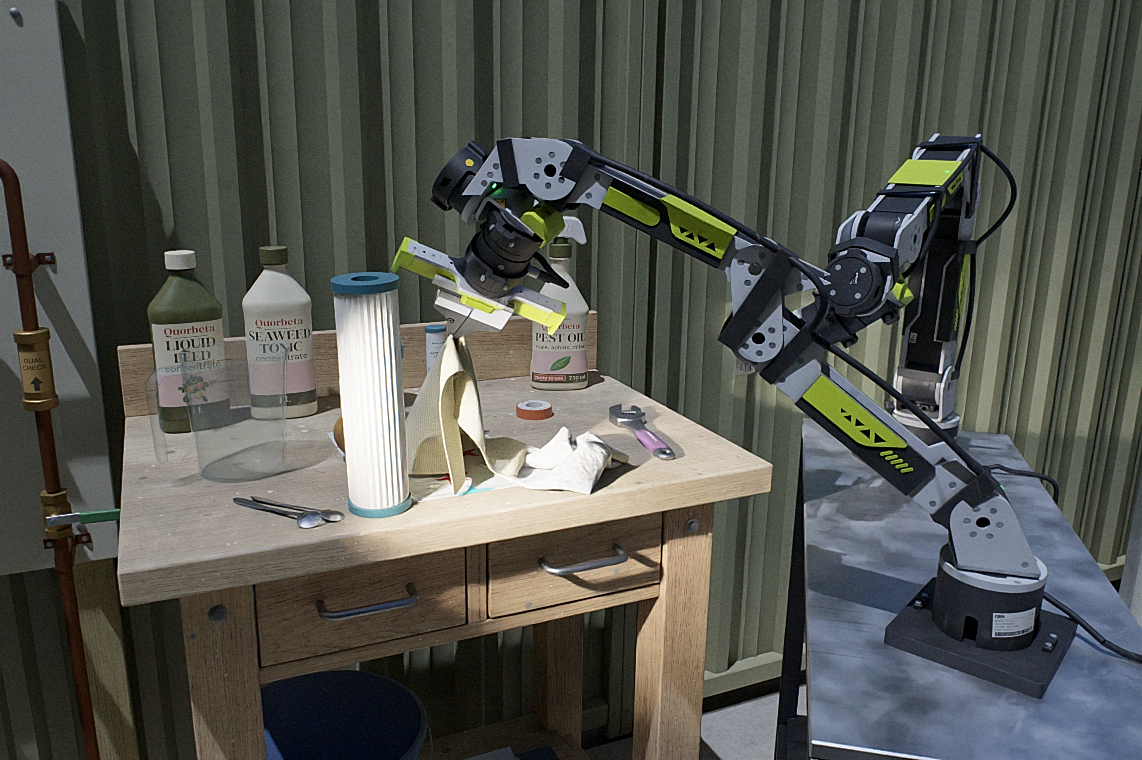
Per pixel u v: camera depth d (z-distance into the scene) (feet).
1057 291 7.281
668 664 3.957
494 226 2.857
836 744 2.382
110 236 4.387
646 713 4.117
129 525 3.065
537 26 5.070
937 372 4.118
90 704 4.390
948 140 3.907
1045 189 7.032
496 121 5.100
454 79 4.880
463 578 3.463
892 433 2.697
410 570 3.362
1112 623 2.987
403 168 4.948
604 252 5.575
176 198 4.518
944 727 2.453
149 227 4.496
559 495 3.375
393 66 4.800
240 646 3.133
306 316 4.139
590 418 4.279
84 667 4.334
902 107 6.165
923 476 2.709
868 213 3.517
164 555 2.855
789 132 5.931
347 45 4.605
